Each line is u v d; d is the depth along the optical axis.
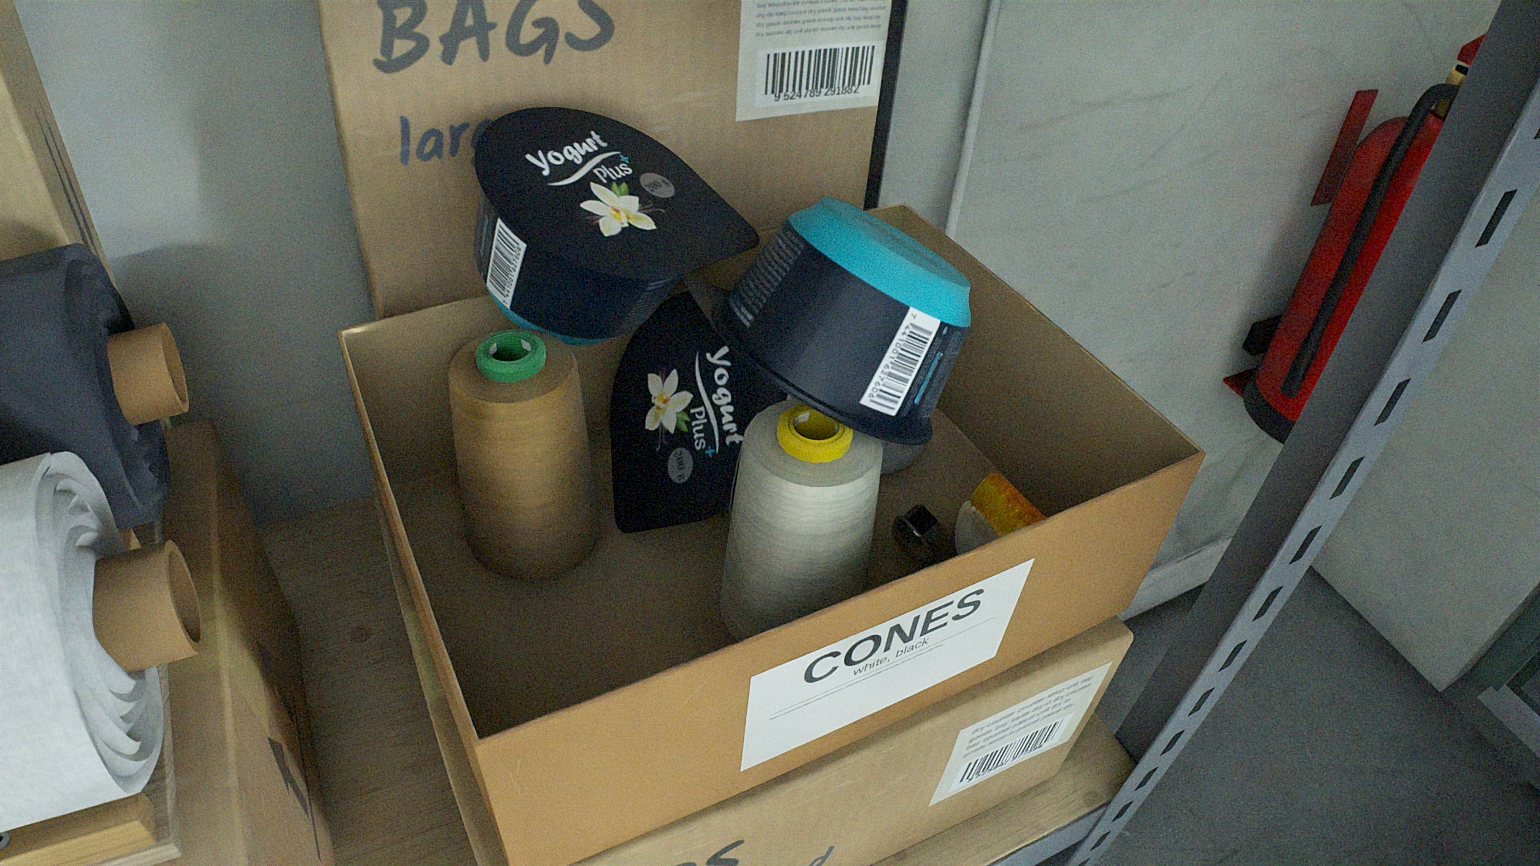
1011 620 0.379
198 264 0.534
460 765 0.366
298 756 0.441
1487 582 1.293
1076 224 0.850
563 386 0.372
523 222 0.351
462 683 0.391
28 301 0.298
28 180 0.359
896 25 0.560
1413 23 0.879
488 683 0.392
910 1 0.629
